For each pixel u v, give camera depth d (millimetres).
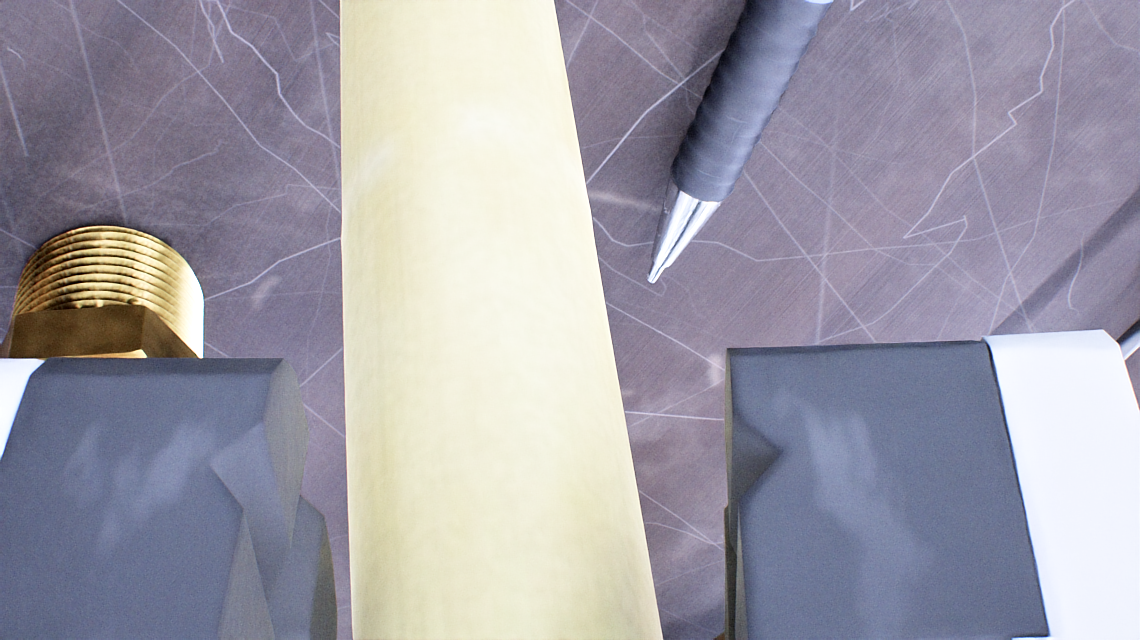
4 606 60
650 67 251
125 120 248
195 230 262
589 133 258
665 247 263
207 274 267
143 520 64
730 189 256
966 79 257
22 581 61
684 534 314
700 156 252
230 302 271
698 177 253
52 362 72
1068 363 68
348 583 315
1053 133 265
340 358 281
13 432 67
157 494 65
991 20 251
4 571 62
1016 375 67
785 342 287
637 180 264
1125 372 67
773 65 241
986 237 277
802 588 60
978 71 257
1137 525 61
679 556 318
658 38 248
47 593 61
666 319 282
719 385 292
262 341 277
